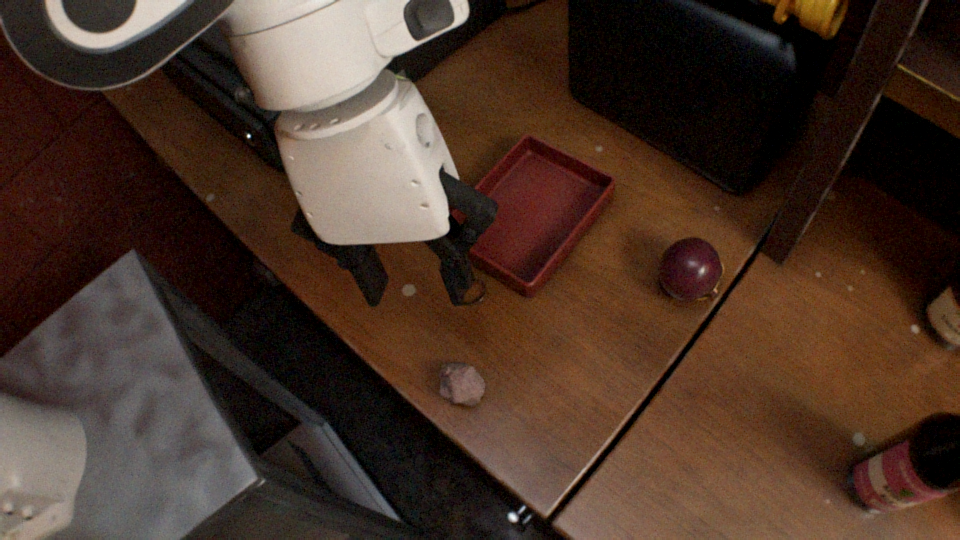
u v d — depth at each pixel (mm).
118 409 614
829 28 392
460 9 318
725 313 550
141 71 238
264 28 263
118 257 1266
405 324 585
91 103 1018
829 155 428
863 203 592
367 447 1449
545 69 748
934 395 476
